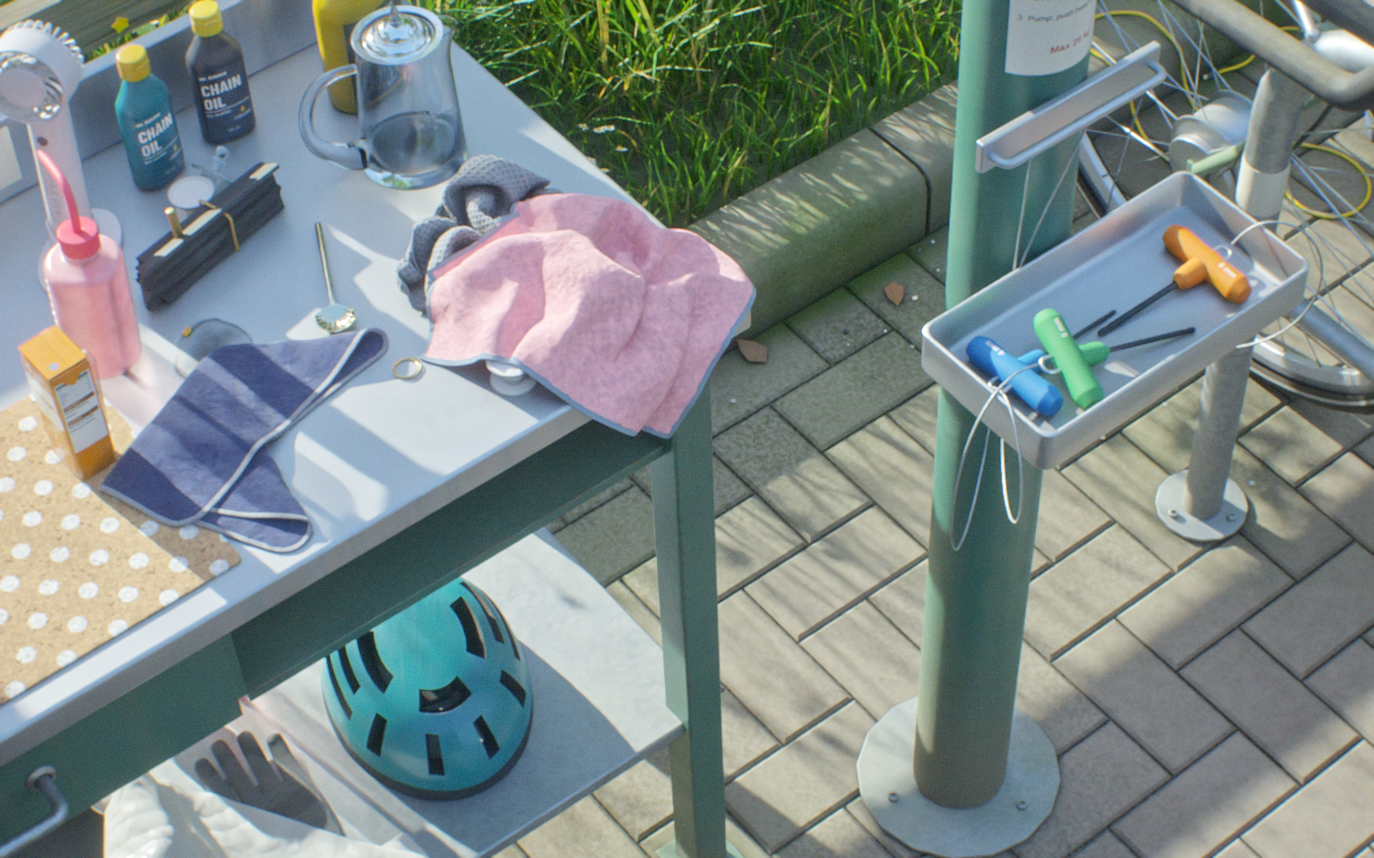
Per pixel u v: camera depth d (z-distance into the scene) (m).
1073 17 1.845
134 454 1.863
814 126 3.235
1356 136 3.346
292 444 1.885
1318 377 2.932
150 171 2.057
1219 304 2.033
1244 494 2.937
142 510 1.837
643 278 1.945
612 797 2.685
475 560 2.027
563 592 2.512
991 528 2.291
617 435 2.108
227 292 1.994
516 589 2.516
